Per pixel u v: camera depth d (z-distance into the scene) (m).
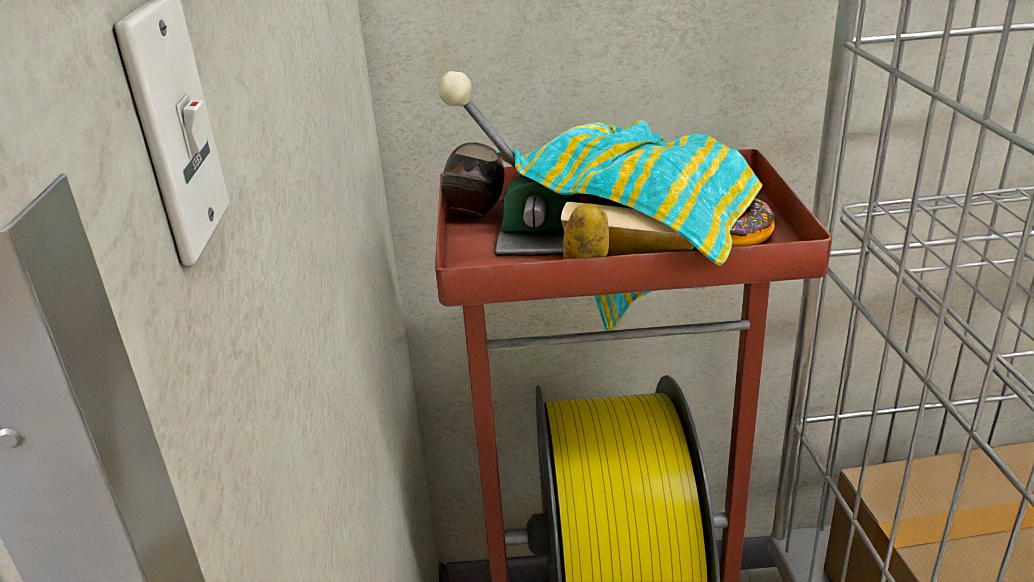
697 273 0.869
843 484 1.313
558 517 1.101
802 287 1.355
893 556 1.186
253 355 0.526
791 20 1.146
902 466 1.316
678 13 1.133
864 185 1.273
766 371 1.433
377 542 0.931
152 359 0.375
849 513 1.195
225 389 0.469
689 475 1.068
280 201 0.622
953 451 1.545
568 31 1.137
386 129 1.190
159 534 0.364
